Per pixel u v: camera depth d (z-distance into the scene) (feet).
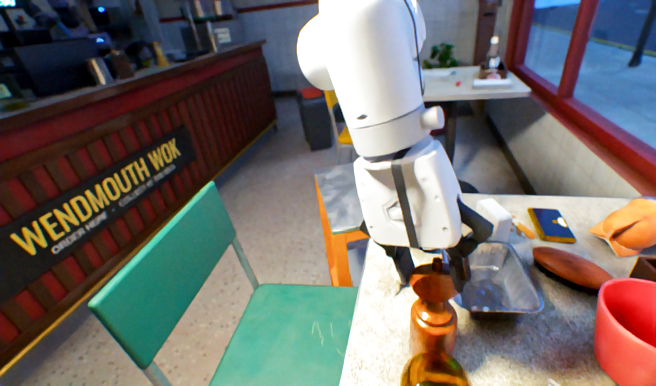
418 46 1.073
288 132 11.311
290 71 15.201
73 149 4.535
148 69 6.356
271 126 10.512
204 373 3.972
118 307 1.663
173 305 2.020
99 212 4.885
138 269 1.800
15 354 3.959
